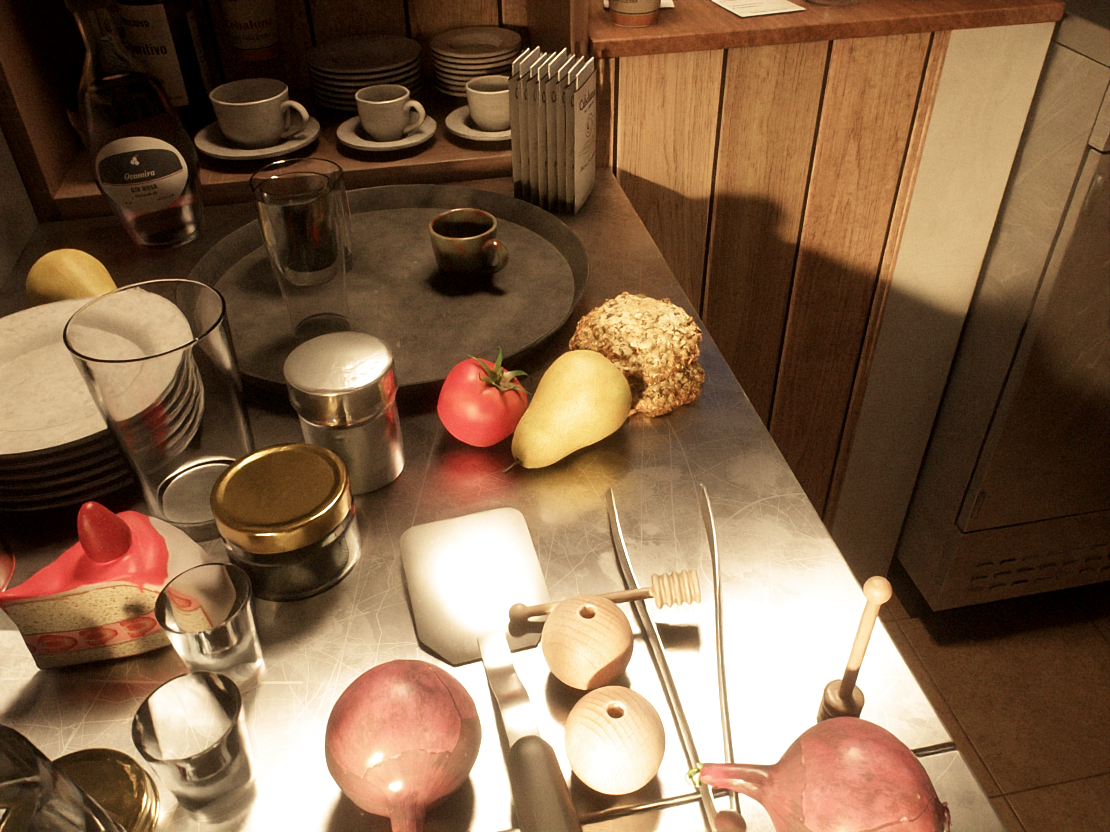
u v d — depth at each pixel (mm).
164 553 504
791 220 1151
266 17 1089
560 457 630
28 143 928
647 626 515
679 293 824
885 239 1198
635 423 679
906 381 1359
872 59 1042
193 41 1057
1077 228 1083
